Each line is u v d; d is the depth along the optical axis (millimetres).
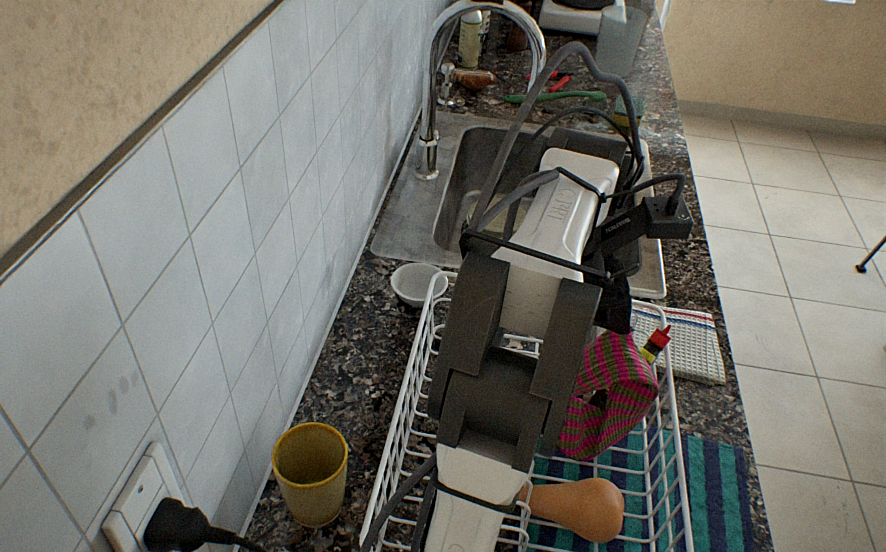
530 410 422
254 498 773
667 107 1605
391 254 1123
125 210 421
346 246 1026
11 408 347
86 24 370
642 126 1525
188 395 554
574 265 421
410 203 1239
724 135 3410
